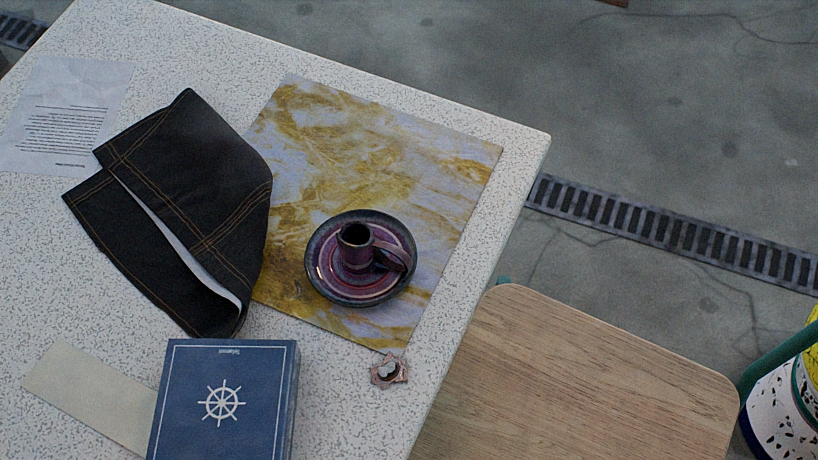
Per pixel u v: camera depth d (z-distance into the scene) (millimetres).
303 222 906
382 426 790
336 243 886
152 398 805
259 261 865
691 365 1123
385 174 939
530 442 1070
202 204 910
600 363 1125
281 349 793
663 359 1128
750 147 1876
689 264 1721
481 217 911
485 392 1105
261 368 783
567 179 1833
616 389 1106
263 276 872
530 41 2046
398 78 1988
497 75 1991
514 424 1082
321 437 785
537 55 2022
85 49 1043
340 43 2047
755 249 1735
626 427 1079
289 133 970
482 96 1957
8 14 2100
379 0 2124
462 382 1112
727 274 1709
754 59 2013
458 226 903
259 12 2104
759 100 1947
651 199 1805
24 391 810
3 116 988
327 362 824
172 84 1013
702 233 1758
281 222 906
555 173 1842
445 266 880
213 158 930
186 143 944
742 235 1753
